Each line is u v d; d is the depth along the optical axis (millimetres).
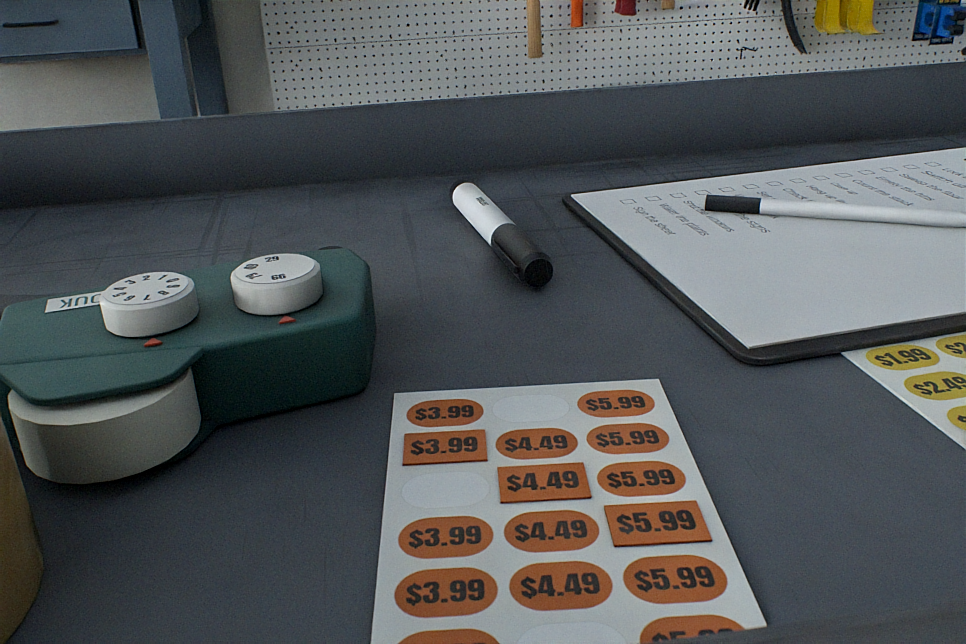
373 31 2537
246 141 578
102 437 285
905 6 2719
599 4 2592
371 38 2544
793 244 454
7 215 568
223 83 2539
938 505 273
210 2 2446
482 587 248
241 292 332
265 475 302
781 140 629
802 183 543
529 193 563
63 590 255
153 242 512
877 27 2734
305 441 319
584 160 615
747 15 2665
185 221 542
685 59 2694
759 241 460
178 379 305
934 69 622
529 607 240
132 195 582
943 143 625
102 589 255
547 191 565
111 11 1902
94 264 484
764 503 277
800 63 2748
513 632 232
